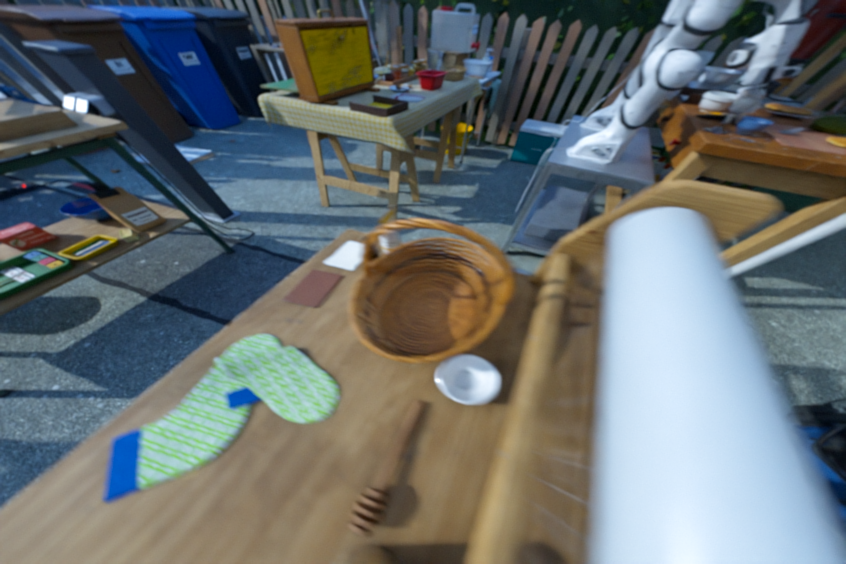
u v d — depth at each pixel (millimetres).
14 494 770
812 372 1215
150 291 1281
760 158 829
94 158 2112
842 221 836
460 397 309
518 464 201
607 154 1046
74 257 1002
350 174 1929
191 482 255
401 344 364
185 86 2272
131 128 1151
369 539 237
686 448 123
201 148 2353
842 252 1894
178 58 2144
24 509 236
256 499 250
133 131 1165
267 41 2641
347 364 345
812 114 1116
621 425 150
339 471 269
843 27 1199
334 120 1191
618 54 1938
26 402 930
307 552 229
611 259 267
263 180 2050
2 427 877
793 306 1495
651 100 863
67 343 1082
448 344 369
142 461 261
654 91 831
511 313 418
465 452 287
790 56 1365
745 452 116
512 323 406
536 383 245
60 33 1622
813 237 900
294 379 322
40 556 218
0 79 1821
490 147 2805
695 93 1150
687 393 139
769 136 922
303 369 333
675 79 772
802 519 101
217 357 340
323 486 260
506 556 168
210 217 1681
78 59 940
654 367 157
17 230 1017
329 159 2369
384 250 479
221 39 2325
